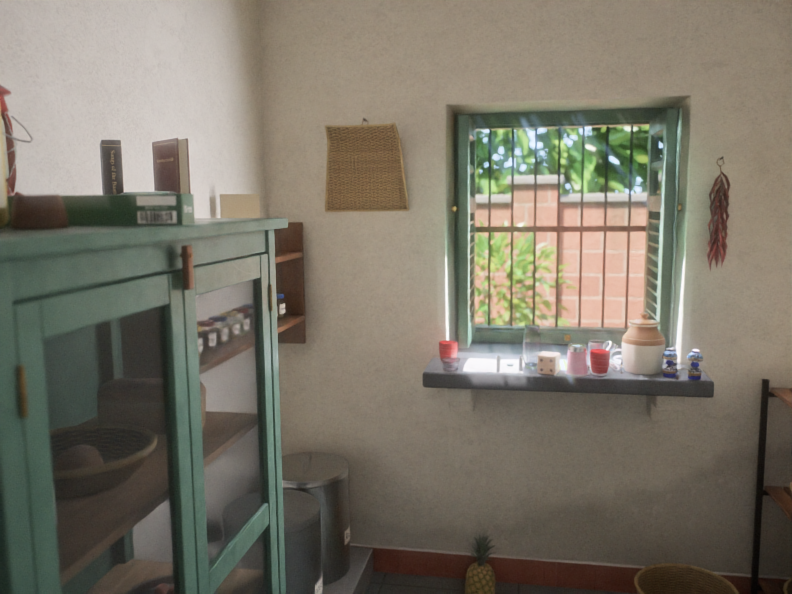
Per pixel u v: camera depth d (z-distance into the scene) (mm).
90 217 1164
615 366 2709
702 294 2722
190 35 2307
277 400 1669
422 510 3036
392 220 2902
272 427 1644
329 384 3041
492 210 6864
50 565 879
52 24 1640
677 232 2845
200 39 2377
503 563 2989
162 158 1547
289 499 2521
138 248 1076
